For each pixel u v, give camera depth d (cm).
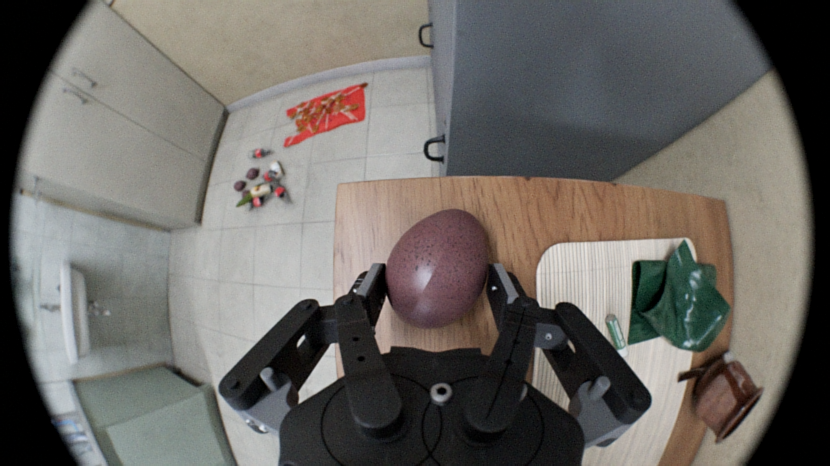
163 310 99.4
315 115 107.4
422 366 6.5
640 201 15.6
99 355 39.2
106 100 29.0
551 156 37.7
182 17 39.0
